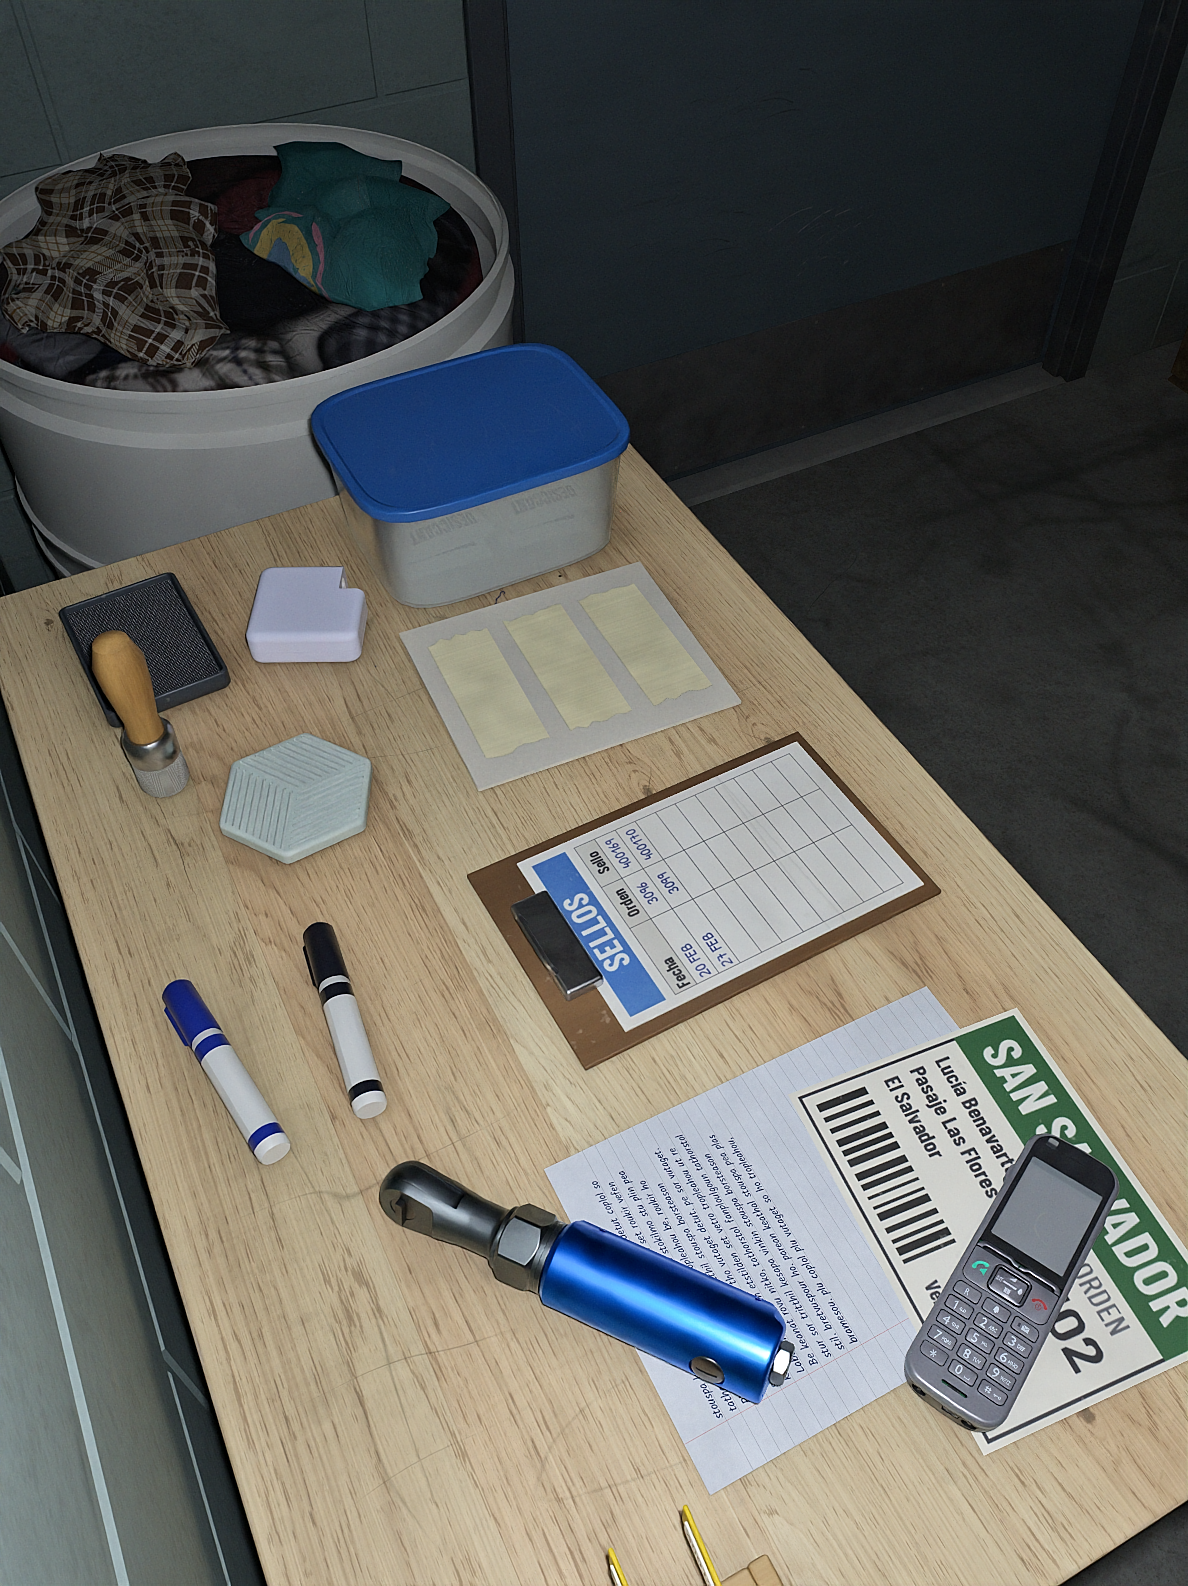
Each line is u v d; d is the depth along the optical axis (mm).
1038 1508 593
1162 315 2714
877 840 838
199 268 1251
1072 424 2604
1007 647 2190
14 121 1519
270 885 828
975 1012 761
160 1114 726
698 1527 590
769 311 2300
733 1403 623
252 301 1274
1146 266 2586
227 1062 725
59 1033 746
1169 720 2076
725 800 862
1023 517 2414
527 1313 653
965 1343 617
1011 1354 614
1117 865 1891
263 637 938
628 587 1004
